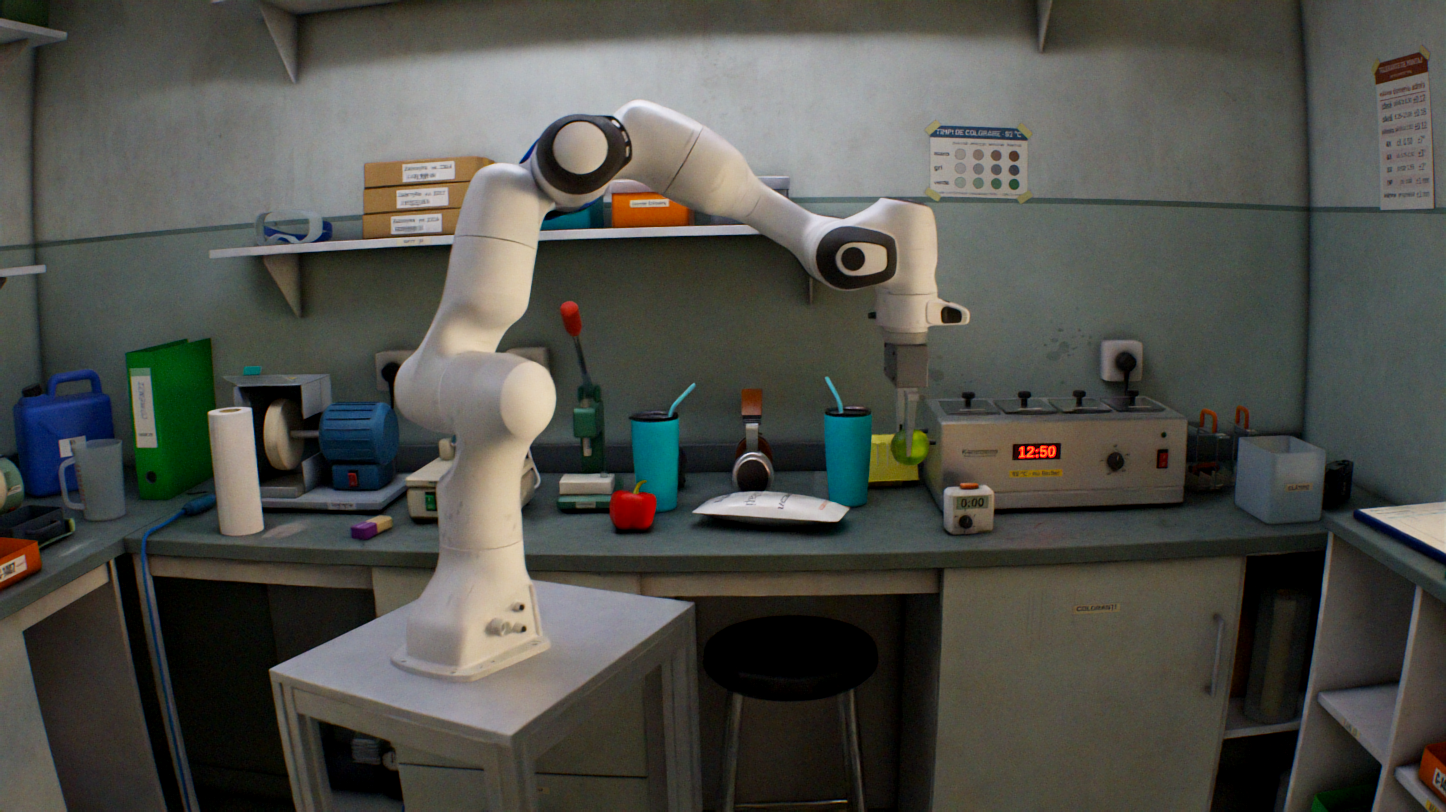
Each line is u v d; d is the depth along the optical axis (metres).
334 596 2.417
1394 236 1.838
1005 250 2.266
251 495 1.858
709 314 2.314
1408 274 1.792
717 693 2.407
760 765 2.430
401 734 1.213
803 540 1.824
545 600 1.588
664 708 1.579
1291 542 1.713
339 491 2.069
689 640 1.572
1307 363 2.267
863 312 2.299
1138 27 2.180
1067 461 1.923
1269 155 2.205
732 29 2.223
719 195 1.442
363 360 2.361
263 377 2.160
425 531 1.898
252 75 2.275
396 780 2.253
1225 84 2.187
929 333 2.299
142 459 2.085
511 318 1.385
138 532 1.846
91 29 2.271
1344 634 1.574
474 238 1.346
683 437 2.355
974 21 2.197
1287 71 2.173
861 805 1.938
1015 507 1.939
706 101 2.248
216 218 2.328
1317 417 2.217
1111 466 1.906
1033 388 2.307
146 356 2.052
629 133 1.399
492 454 1.328
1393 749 1.299
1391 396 1.875
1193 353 2.279
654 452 1.991
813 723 2.409
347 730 2.469
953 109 2.228
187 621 2.483
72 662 1.858
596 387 2.095
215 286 2.352
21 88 2.240
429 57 2.256
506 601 1.363
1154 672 1.779
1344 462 1.900
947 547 1.757
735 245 2.290
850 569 1.750
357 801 2.262
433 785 1.870
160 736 2.541
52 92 2.298
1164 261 2.253
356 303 2.343
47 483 2.088
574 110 2.262
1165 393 2.295
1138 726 1.796
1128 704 1.790
